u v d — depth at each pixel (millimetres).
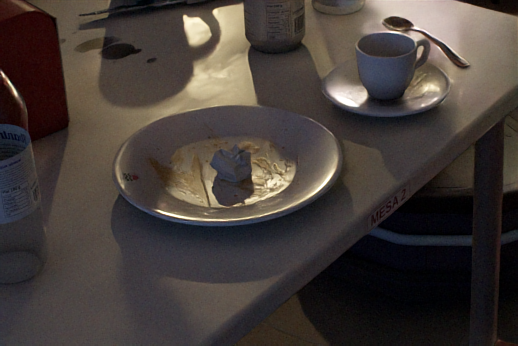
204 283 1082
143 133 1254
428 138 1266
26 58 1251
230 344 1043
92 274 1099
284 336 2209
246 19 1427
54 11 1560
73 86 1392
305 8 1533
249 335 2215
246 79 1387
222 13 1531
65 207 1190
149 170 1210
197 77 1396
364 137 1273
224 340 1035
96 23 1525
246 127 1269
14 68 1246
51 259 1121
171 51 1452
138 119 1324
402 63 1288
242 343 2198
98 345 1018
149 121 1319
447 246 2152
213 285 1079
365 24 1489
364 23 1491
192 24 1509
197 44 1464
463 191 2096
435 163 1243
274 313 2264
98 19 1534
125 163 1211
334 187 1199
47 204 1196
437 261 2168
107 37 1491
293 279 1093
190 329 1031
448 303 2264
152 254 1121
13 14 1228
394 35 1330
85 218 1173
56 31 1263
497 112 1323
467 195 2091
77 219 1172
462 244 2130
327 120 1305
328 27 1486
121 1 1575
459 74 1376
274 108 1283
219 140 1260
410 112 1276
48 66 1271
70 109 1348
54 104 1293
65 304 1065
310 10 1528
